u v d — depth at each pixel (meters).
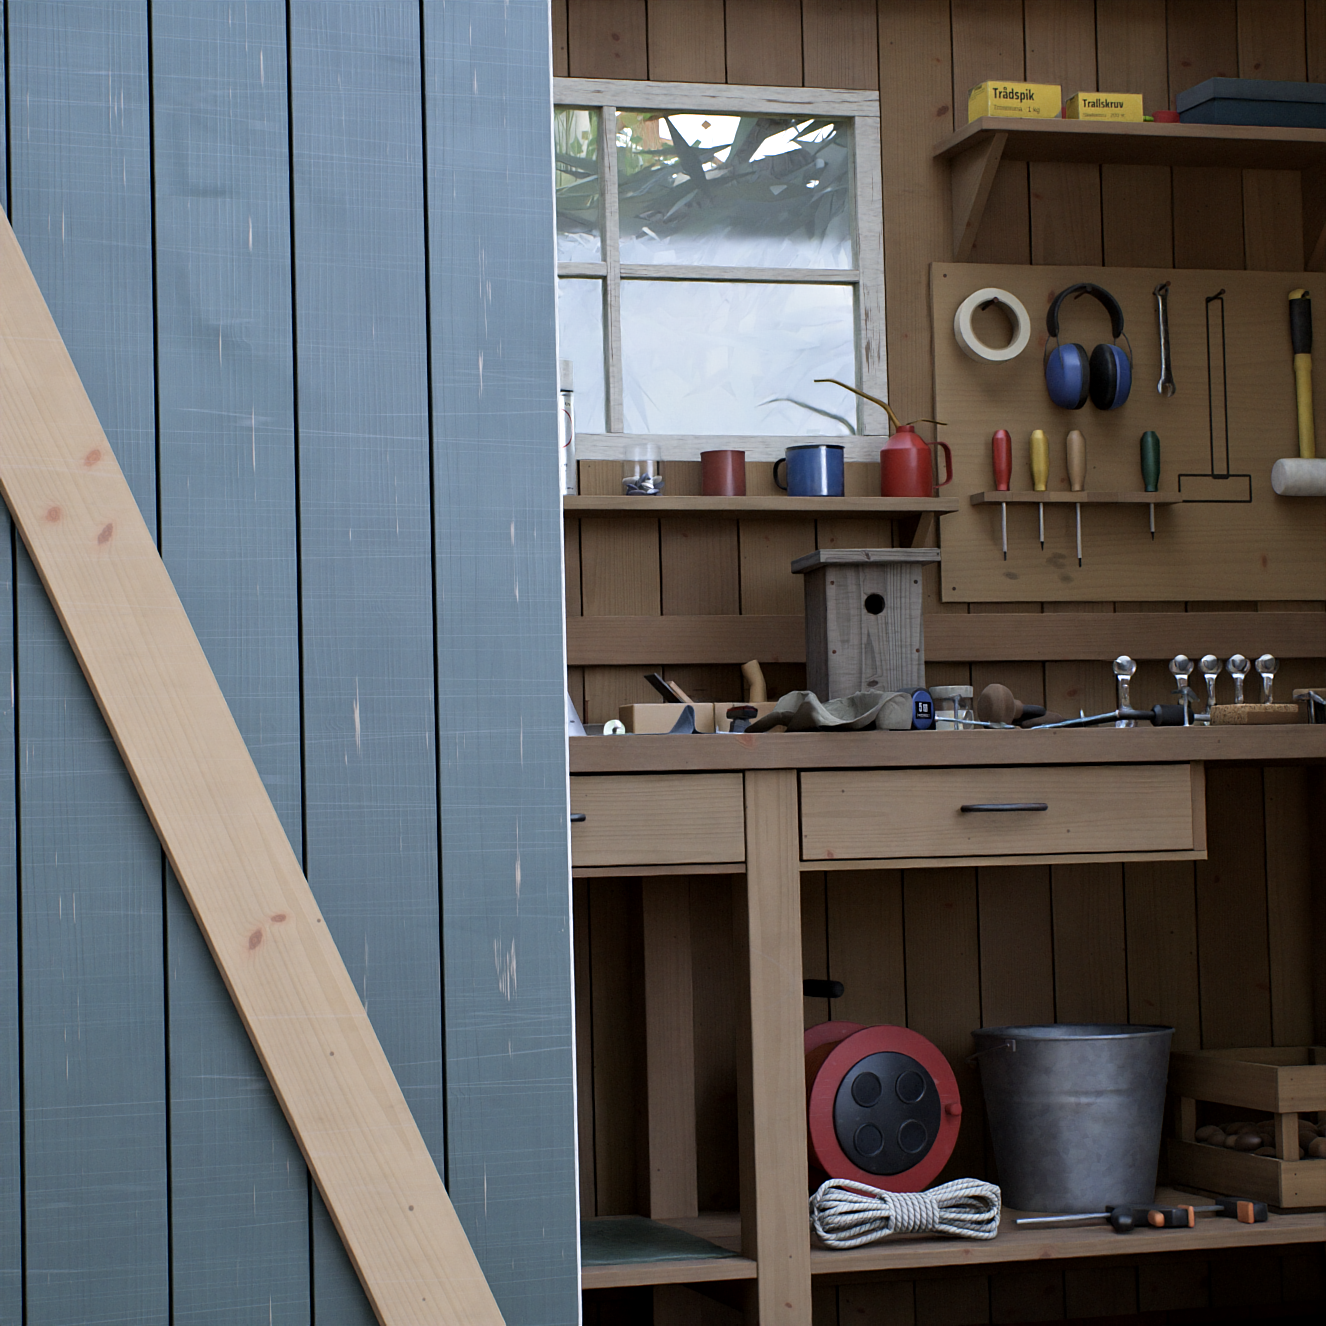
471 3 2.710
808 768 4.081
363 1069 2.596
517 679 2.690
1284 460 4.875
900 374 4.782
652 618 4.603
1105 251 4.885
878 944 4.717
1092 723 4.408
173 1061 2.555
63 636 2.541
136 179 2.587
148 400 2.580
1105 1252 4.132
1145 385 4.875
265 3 2.639
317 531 2.629
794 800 4.047
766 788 4.037
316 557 2.627
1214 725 4.273
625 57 4.691
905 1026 4.721
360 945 2.622
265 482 2.614
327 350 2.642
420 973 2.641
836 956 4.698
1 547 2.526
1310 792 4.851
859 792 4.068
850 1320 4.670
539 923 2.684
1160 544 4.866
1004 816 4.121
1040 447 4.772
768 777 4.039
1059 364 4.768
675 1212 4.477
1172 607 4.881
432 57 2.694
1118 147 4.773
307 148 2.645
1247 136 4.739
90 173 2.572
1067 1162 4.414
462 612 2.674
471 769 2.669
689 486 4.679
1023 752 4.111
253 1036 2.566
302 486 2.626
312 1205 2.594
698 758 3.990
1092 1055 4.399
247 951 2.564
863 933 4.712
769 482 4.713
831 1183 4.102
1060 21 4.887
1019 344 4.767
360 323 2.654
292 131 2.642
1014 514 4.803
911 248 4.799
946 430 4.780
